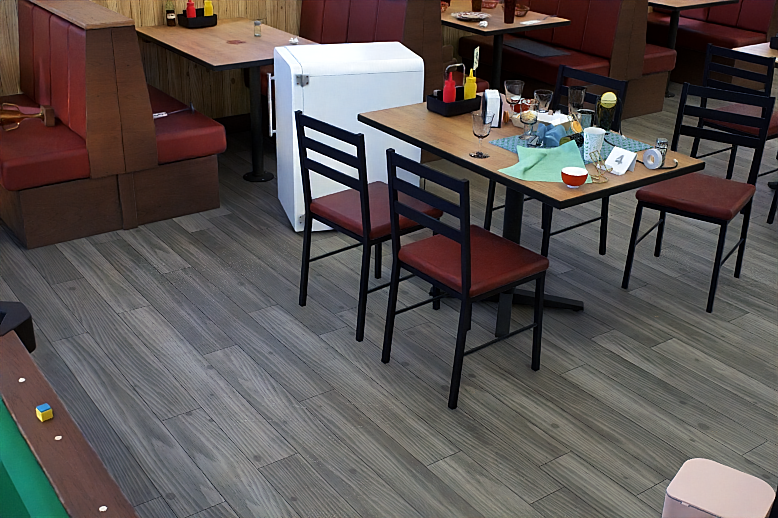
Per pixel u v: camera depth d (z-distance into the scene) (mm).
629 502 2778
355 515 2698
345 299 3941
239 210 4833
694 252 4472
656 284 4142
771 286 4149
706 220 3789
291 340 3615
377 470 2891
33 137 4419
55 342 3560
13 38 5047
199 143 4625
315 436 3046
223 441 3009
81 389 3268
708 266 4329
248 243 4451
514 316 3836
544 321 3802
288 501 2748
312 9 5873
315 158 4401
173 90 5706
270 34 5316
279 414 3155
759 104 3914
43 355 3471
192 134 4589
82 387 3280
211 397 3240
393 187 3169
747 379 3428
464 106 3870
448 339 3649
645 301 3987
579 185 3088
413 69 4358
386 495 2783
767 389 3369
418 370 3434
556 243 4534
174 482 2816
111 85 4247
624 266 4308
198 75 5768
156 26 5454
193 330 3669
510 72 6563
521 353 3563
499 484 2842
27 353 1923
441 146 3485
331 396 3263
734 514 2310
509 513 2721
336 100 4311
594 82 4207
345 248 3930
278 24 5968
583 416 3185
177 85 5709
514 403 3249
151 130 4442
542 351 3581
